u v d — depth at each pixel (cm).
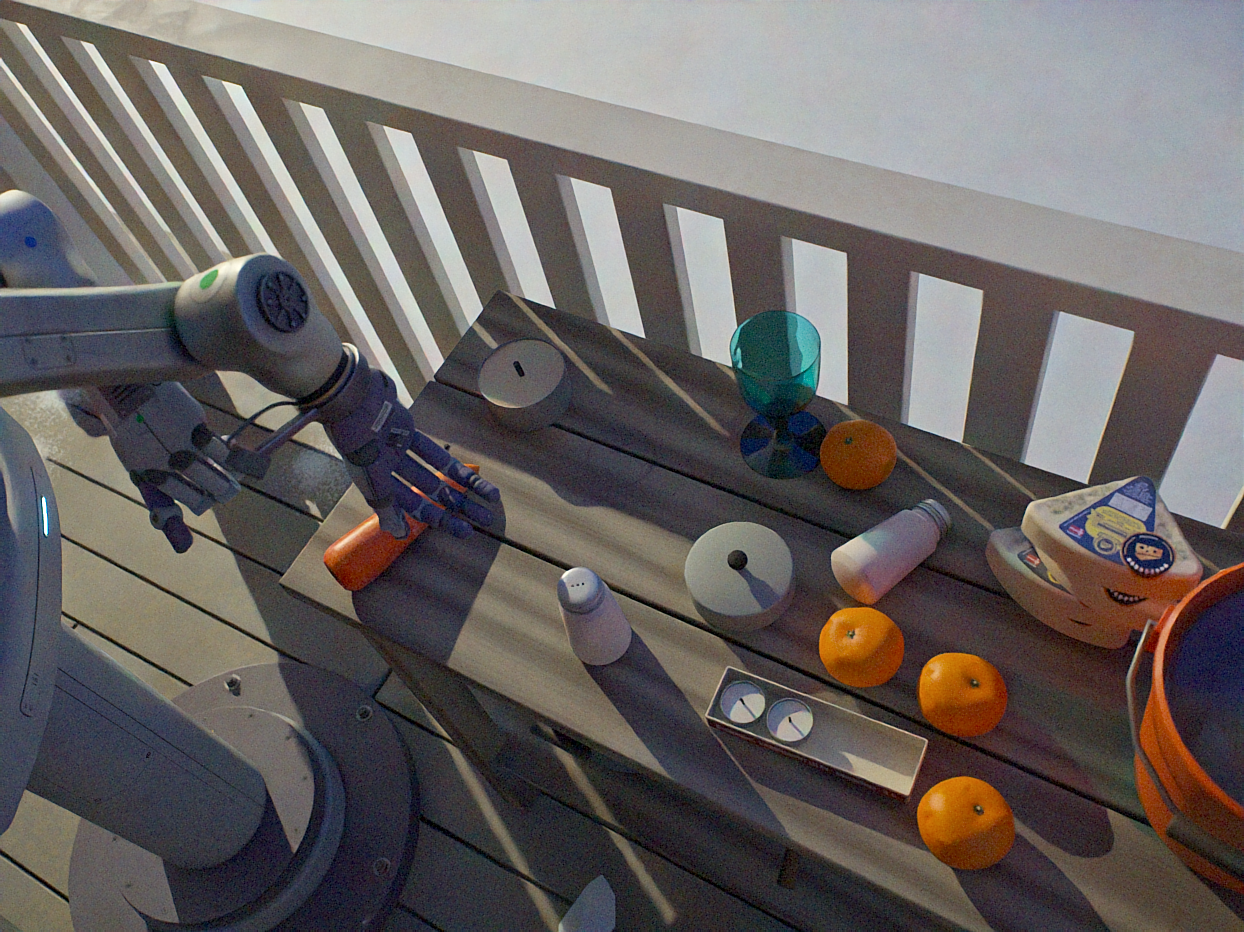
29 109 174.9
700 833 144.0
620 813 147.1
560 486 114.2
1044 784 91.1
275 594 200.7
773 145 104.6
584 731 100.0
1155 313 88.8
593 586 95.1
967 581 101.9
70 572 211.2
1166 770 78.4
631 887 163.5
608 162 107.6
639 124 109.3
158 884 161.2
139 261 201.9
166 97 149.7
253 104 136.9
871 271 105.2
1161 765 79.2
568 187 120.8
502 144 113.7
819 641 97.8
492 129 112.8
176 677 197.5
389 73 120.3
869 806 92.4
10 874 181.2
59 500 221.0
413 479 98.1
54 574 115.2
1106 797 89.8
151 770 138.9
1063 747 92.3
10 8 142.8
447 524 97.4
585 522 111.5
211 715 174.0
